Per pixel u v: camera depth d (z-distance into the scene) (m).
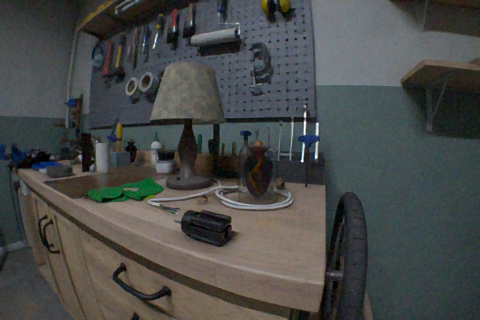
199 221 0.257
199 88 0.503
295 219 0.346
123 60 1.201
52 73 1.455
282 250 0.243
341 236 0.659
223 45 0.878
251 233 0.293
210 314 0.271
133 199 0.427
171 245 0.247
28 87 1.255
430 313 0.586
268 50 0.800
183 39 0.965
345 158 0.737
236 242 0.264
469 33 0.474
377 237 0.698
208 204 0.425
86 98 1.429
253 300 0.239
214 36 0.809
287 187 0.592
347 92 0.714
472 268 0.514
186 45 0.985
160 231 0.283
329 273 0.471
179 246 0.245
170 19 0.995
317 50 0.743
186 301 0.288
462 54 0.504
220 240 0.247
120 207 0.367
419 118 0.611
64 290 0.641
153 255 0.262
